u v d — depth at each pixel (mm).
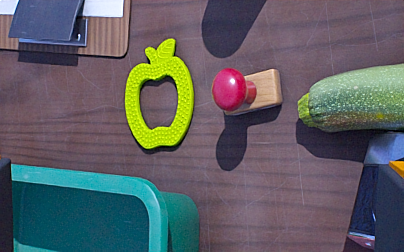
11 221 114
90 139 689
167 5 636
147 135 637
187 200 601
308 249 551
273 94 551
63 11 687
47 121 725
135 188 525
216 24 605
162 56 631
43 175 583
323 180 544
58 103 716
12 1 752
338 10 540
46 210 716
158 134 630
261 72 559
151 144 635
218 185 601
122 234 657
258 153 578
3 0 760
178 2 629
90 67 691
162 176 636
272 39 572
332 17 542
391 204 106
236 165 590
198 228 606
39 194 723
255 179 579
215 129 603
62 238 702
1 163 110
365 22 527
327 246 542
